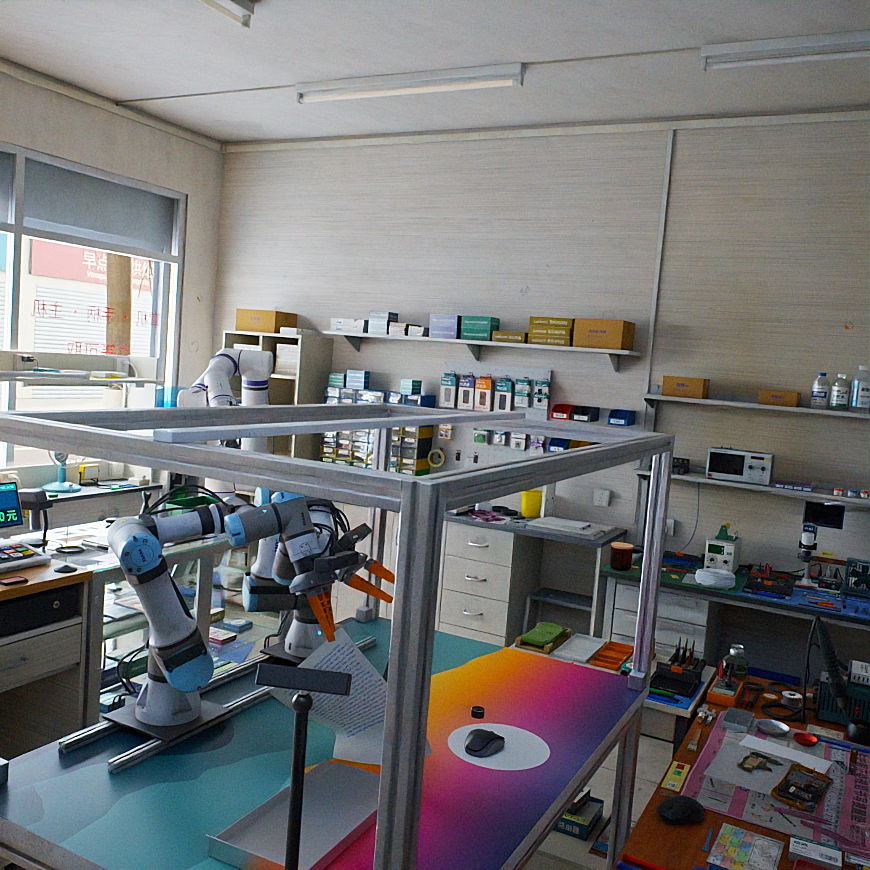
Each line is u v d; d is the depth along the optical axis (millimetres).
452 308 4996
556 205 4682
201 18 3547
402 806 1035
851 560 3848
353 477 1049
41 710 2844
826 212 4069
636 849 1682
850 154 4013
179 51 3977
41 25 3776
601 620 4338
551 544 4773
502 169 4818
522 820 1504
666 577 3930
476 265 4915
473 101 4390
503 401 4799
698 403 4376
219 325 5808
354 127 5082
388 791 1043
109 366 5047
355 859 1350
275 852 1349
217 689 1966
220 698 1918
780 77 3705
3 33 3919
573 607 4439
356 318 5302
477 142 4882
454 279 4983
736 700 2463
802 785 1980
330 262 5374
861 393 3901
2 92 4303
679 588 3814
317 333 5373
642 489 4490
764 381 4226
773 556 4239
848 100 3931
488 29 3424
